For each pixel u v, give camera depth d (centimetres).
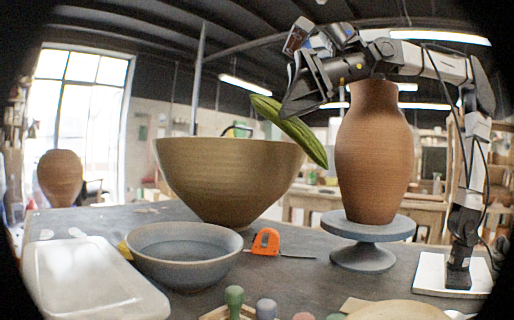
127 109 378.9
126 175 389.1
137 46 371.3
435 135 522.2
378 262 47.7
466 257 31.9
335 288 40.7
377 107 46.1
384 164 43.5
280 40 365.5
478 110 30.4
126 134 383.2
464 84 33.6
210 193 62.9
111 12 225.5
